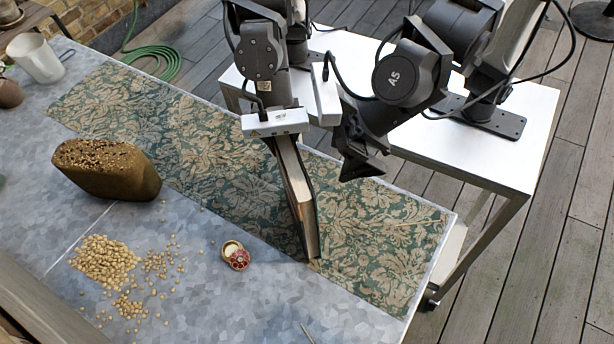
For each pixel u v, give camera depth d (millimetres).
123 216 805
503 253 1565
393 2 2596
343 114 494
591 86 2039
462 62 444
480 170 757
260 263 724
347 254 721
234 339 651
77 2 2188
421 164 816
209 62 2384
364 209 772
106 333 673
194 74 2331
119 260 588
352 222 757
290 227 761
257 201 801
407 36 480
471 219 1379
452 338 1401
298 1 797
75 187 857
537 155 767
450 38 436
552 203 1674
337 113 441
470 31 423
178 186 837
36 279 725
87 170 722
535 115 825
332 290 686
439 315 1449
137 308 693
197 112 960
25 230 804
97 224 799
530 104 843
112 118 970
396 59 408
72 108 1002
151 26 2647
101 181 752
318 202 789
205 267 728
